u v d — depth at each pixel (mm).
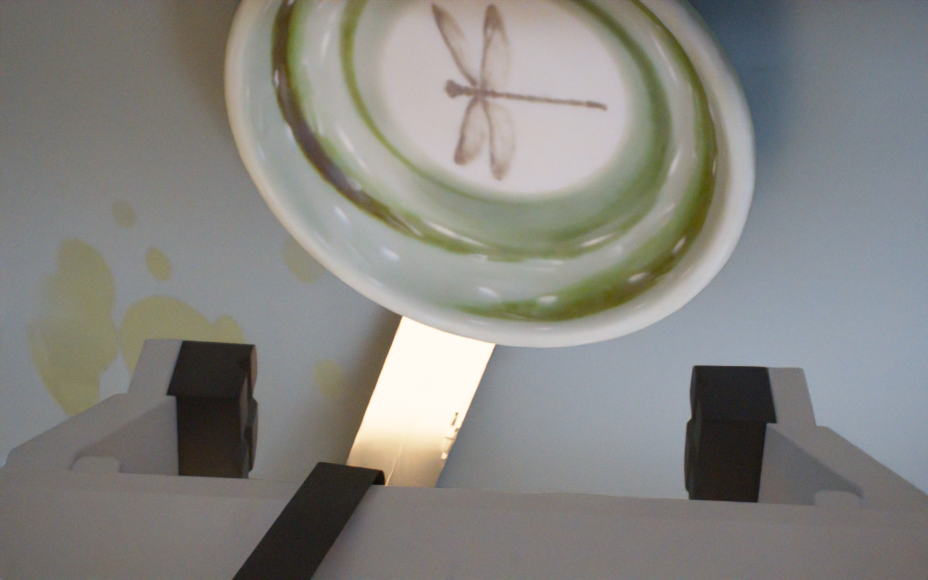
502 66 374
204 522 224
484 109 381
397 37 376
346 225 398
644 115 371
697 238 372
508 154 387
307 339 447
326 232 396
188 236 437
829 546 224
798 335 407
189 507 227
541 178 388
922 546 225
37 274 459
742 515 229
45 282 459
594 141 379
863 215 383
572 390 434
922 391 407
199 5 396
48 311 466
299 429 467
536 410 441
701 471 272
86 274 453
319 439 468
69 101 422
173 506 227
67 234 447
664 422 433
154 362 272
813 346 408
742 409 267
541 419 443
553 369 432
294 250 431
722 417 265
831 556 222
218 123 414
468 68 376
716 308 408
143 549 220
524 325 395
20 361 480
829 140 375
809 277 396
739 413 266
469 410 447
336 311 439
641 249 385
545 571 219
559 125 379
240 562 218
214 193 427
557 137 381
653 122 371
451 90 381
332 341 446
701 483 270
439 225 400
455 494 232
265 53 374
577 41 365
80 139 428
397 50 378
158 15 400
